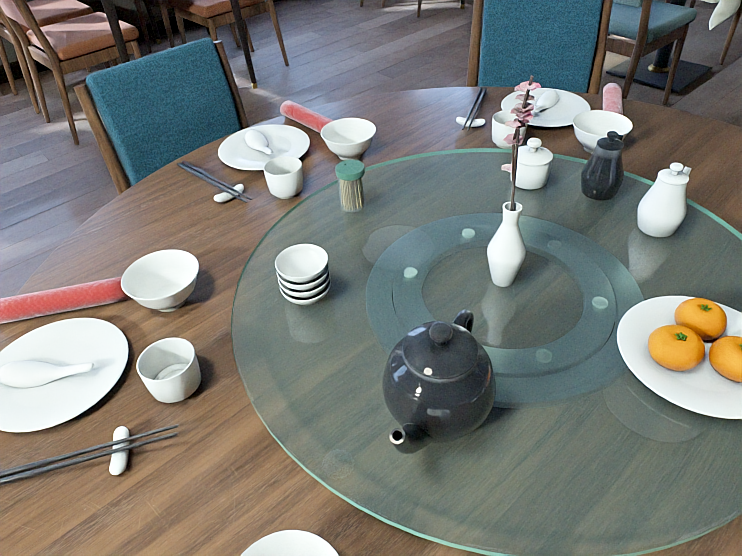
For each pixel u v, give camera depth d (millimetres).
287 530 555
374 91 3264
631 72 2566
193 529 619
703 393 663
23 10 2526
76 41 2745
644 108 1310
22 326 871
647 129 1235
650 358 706
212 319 862
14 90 3472
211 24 3147
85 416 739
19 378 764
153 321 865
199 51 1451
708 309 712
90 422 732
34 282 949
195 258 883
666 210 865
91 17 3029
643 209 890
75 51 2729
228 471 670
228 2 3147
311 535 551
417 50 3713
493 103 1369
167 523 626
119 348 806
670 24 2547
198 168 1179
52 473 679
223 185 1114
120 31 2733
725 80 3139
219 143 1286
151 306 839
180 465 679
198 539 611
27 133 3081
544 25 1686
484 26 1716
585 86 1762
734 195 1035
